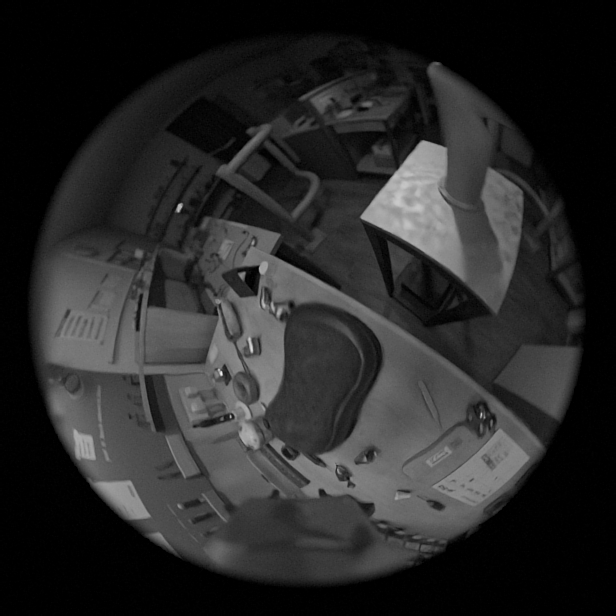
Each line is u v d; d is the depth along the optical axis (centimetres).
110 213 87.6
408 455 17.6
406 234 26.3
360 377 19.4
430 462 13.6
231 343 48.8
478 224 16.7
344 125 63.4
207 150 152.3
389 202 28.6
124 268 69.7
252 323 43.9
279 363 36.8
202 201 188.9
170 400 37.1
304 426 21.1
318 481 25.3
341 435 20.0
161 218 179.5
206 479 20.0
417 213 25.0
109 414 12.9
